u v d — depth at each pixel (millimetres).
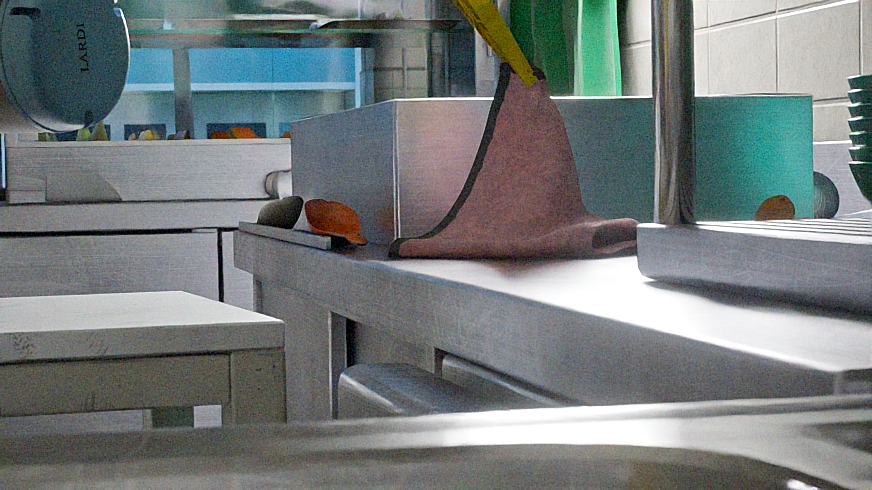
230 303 2741
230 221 2730
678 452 378
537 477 387
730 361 585
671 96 917
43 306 1165
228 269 2738
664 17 917
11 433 2659
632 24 2432
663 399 647
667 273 886
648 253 911
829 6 1845
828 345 577
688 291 841
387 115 1403
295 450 382
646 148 1417
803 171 1446
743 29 2063
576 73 2469
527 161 1254
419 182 1378
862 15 1774
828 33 1849
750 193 1437
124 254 2686
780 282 754
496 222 1241
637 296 814
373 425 409
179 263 2704
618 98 1411
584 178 1407
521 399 914
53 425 2672
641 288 868
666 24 916
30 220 2666
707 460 372
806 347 572
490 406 864
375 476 382
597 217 1259
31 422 2665
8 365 973
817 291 720
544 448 389
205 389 1006
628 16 2447
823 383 517
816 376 522
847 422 409
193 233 2708
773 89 1986
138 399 994
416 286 1044
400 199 1375
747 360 571
